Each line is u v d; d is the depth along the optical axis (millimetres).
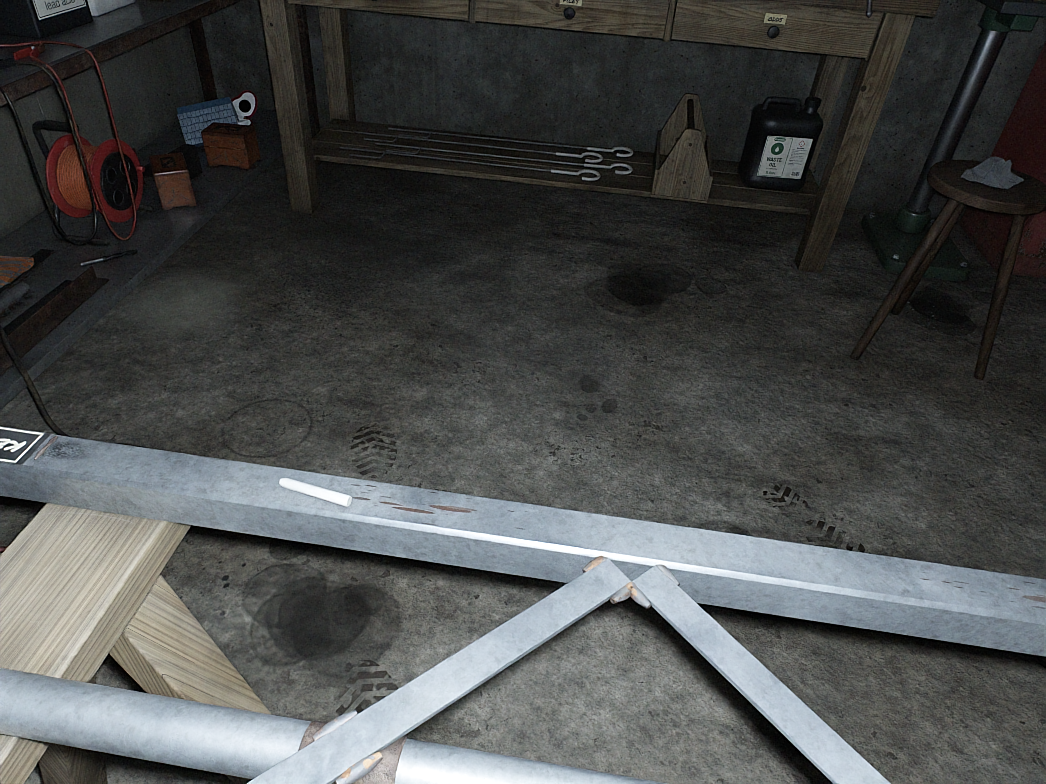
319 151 2713
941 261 2616
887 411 1996
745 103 2856
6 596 610
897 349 2240
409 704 508
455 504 653
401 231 2673
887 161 2916
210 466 672
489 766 484
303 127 2556
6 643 577
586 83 2895
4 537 1503
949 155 2613
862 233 2878
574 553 621
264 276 2370
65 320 1810
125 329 2098
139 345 2042
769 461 1812
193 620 725
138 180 2201
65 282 1936
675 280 2500
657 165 2523
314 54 2978
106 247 2105
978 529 1671
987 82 2688
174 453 683
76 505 682
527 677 1324
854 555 632
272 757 485
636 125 2970
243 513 653
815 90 2683
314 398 1904
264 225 2650
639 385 2025
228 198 2439
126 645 652
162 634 683
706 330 2264
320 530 652
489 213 2833
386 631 1381
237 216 2694
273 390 1920
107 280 1959
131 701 506
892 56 2133
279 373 1978
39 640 581
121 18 1892
